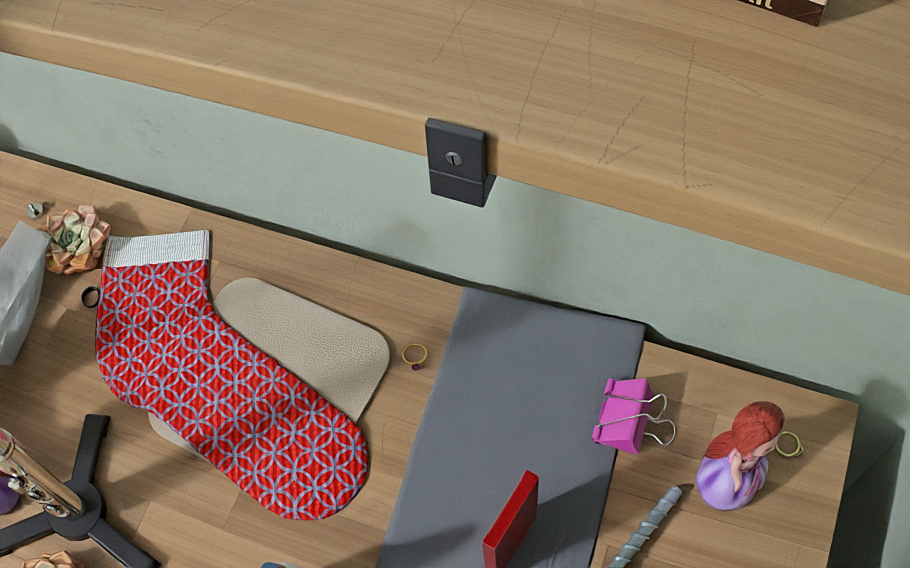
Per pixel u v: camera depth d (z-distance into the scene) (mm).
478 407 766
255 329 803
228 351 789
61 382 790
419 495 732
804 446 741
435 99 326
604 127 318
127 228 861
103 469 752
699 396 765
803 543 704
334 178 775
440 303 813
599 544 713
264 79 334
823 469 731
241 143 778
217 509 735
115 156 873
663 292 750
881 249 294
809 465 733
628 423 728
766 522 714
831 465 732
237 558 716
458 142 319
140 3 355
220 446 750
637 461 742
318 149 747
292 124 729
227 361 785
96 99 796
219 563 714
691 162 310
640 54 333
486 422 760
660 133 316
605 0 346
